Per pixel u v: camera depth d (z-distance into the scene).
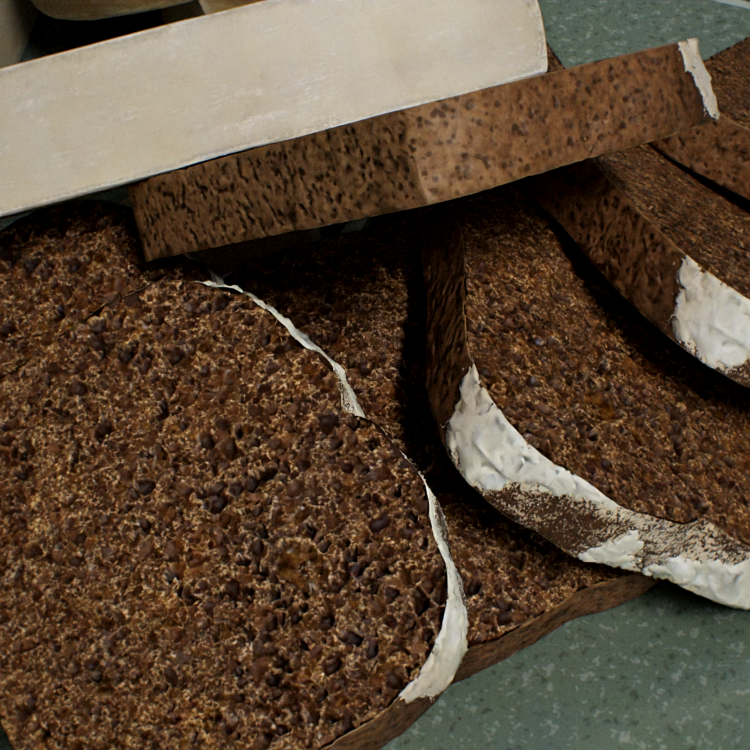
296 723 0.301
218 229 0.337
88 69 0.345
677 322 0.360
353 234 0.407
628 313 0.390
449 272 0.373
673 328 0.361
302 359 0.336
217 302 0.347
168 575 0.321
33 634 0.318
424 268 0.386
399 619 0.307
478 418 0.344
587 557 0.351
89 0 0.470
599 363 0.371
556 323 0.372
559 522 0.347
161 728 0.305
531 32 0.354
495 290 0.367
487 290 0.367
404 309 0.399
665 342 0.391
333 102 0.351
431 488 0.376
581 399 0.360
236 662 0.310
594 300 0.385
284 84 0.349
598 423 0.356
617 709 0.367
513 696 0.370
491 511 0.376
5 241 0.386
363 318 0.397
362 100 0.351
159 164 0.349
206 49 0.347
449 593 0.308
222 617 0.314
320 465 0.325
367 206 0.300
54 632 0.319
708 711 0.367
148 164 0.348
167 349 0.343
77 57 0.345
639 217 0.368
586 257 0.395
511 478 0.343
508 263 0.376
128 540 0.324
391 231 0.410
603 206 0.378
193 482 0.327
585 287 0.387
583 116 0.304
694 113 0.323
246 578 0.316
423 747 0.361
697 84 0.325
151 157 0.348
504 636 0.359
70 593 0.322
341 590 0.312
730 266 0.369
